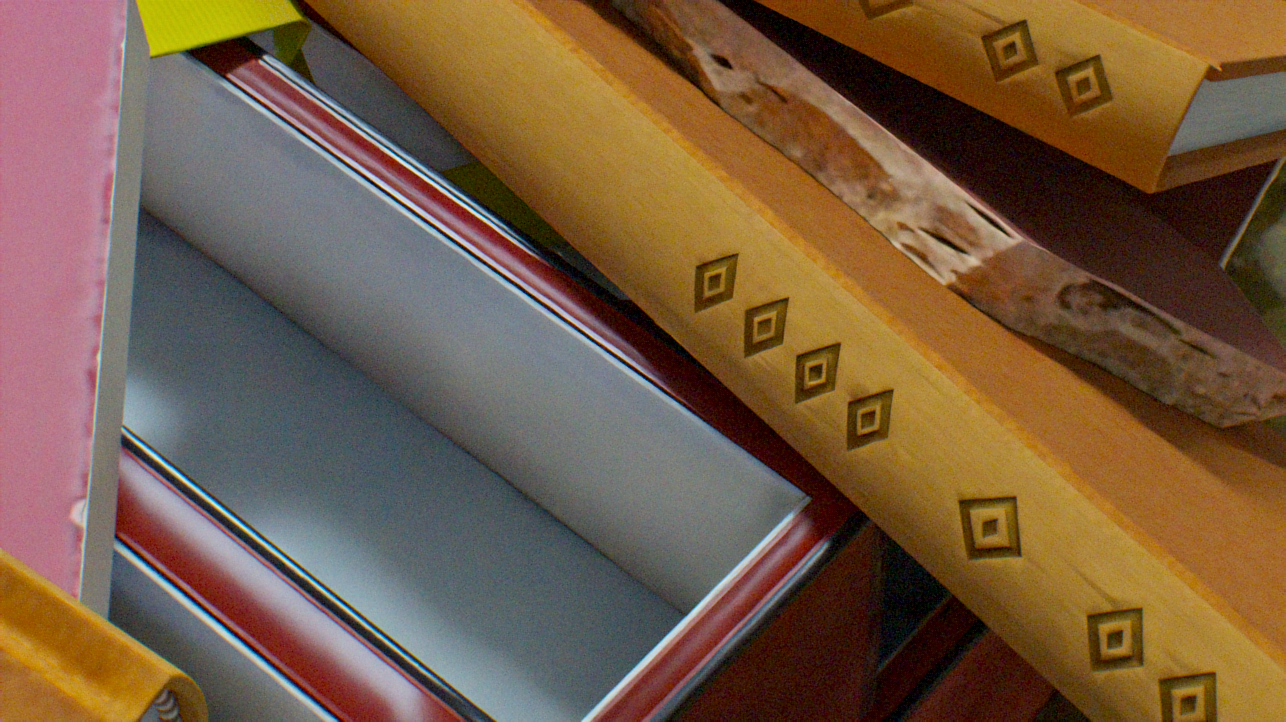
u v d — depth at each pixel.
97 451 0.300
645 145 0.390
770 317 0.375
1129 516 0.358
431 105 0.409
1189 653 0.341
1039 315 0.421
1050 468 0.356
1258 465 0.444
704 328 0.380
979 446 0.359
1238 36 0.450
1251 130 0.476
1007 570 0.353
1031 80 0.411
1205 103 0.432
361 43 0.417
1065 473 0.361
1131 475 0.380
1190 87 0.404
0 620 0.264
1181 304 0.447
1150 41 0.407
